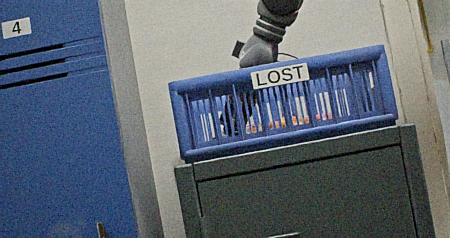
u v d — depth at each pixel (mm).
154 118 1673
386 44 1686
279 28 1363
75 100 1235
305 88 1325
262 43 1361
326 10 1693
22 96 1236
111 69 1261
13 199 1221
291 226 1243
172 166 1664
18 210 1220
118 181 1223
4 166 1226
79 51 1242
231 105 1373
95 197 1221
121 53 1445
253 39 1373
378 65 1326
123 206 1220
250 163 1250
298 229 1243
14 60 1241
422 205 1243
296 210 1245
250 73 1323
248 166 1250
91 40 1244
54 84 1237
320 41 1687
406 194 1247
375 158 1252
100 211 1219
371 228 1242
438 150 1651
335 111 1317
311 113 1317
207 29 1690
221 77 1323
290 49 1686
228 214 1245
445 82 3490
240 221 1244
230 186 1249
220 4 1695
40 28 1245
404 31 1673
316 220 1244
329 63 1324
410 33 1673
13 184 1223
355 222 1243
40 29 1245
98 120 1232
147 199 1443
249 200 1247
